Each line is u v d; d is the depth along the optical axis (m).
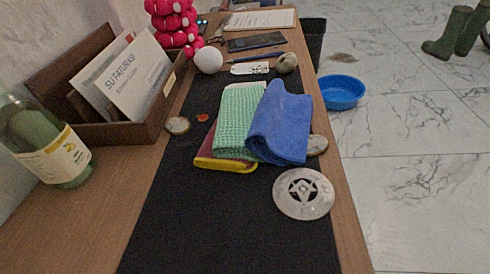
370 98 1.786
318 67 2.189
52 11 0.429
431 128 1.504
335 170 0.330
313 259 0.251
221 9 1.374
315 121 0.406
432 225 1.085
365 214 1.157
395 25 2.649
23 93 0.372
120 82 0.404
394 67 2.049
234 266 0.254
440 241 1.035
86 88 0.386
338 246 0.259
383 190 1.237
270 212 0.295
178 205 0.317
